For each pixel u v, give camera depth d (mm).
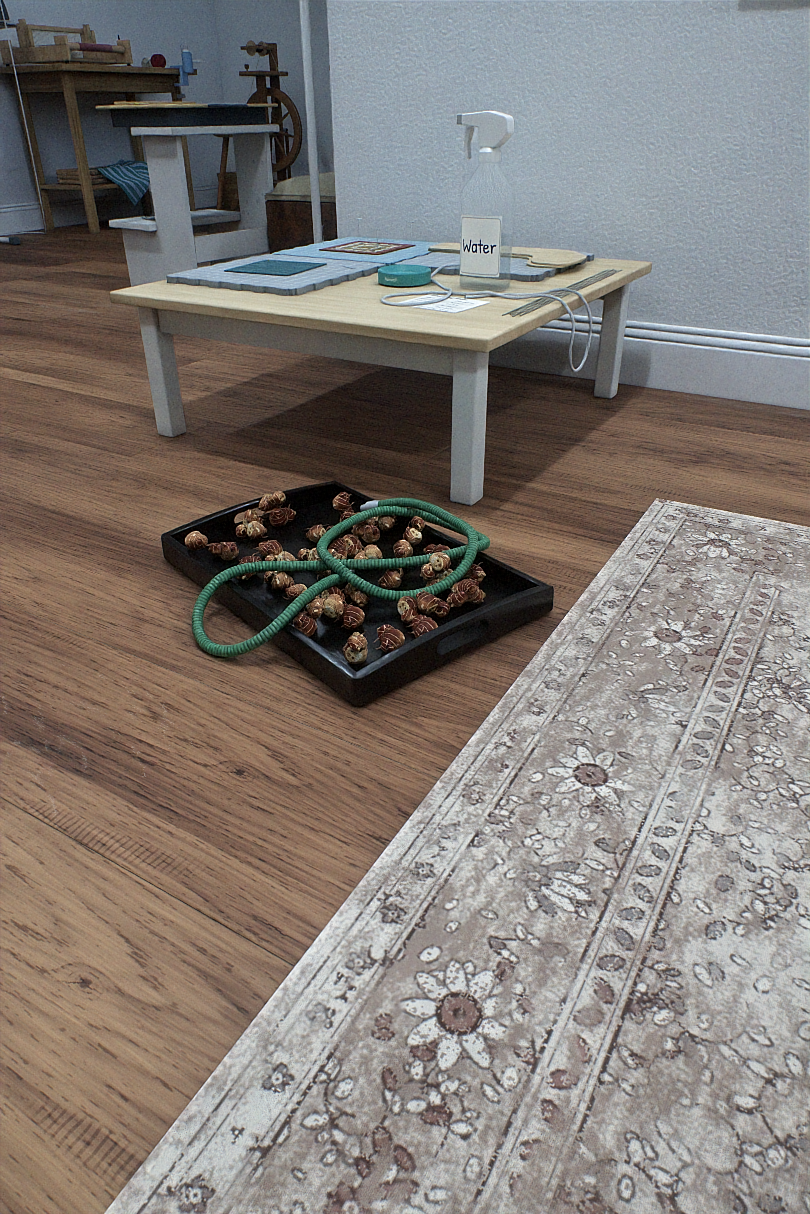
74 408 1755
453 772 767
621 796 738
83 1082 532
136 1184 475
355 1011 565
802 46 1446
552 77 1674
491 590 1041
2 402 1799
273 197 2534
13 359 2116
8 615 1031
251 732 830
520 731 817
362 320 1231
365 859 687
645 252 1727
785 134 1514
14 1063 543
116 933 628
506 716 837
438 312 1273
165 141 2322
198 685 899
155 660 942
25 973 600
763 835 696
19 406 1772
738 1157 483
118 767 788
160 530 1235
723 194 1607
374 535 1145
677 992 574
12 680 912
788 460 1445
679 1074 525
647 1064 531
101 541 1206
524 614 983
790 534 1183
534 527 1227
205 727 838
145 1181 477
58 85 4034
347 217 2051
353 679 844
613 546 1171
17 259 3591
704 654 927
